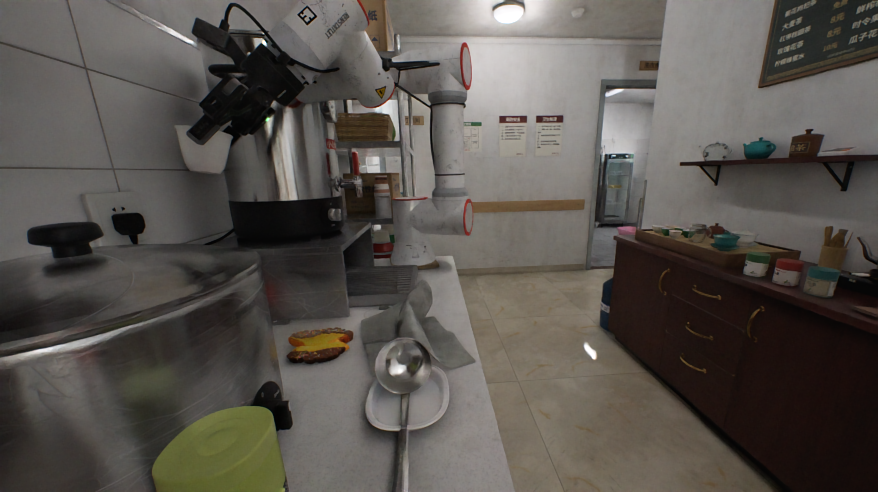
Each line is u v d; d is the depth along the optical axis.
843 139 1.293
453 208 0.943
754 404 1.218
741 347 1.264
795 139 1.349
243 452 0.204
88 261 0.266
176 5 0.675
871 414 0.889
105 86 0.512
